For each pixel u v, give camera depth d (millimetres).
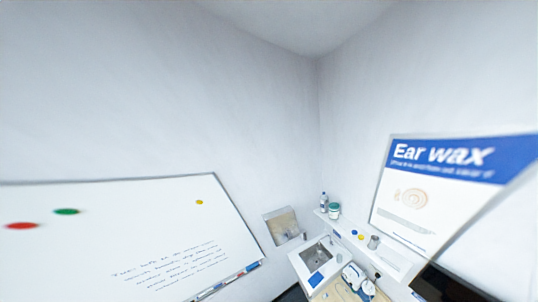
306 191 1262
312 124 1002
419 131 565
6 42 501
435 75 495
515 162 437
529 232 478
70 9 514
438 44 478
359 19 580
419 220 692
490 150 456
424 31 494
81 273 728
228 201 879
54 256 673
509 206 478
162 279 896
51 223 630
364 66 653
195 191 767
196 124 676
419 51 510
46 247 654
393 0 529
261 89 754
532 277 519
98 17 529
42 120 548
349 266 1254
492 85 430
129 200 675
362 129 760
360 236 994
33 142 557
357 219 1116
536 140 410
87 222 660
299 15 558
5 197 578
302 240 1589
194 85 636
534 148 414
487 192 490
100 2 525
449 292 668
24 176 577
